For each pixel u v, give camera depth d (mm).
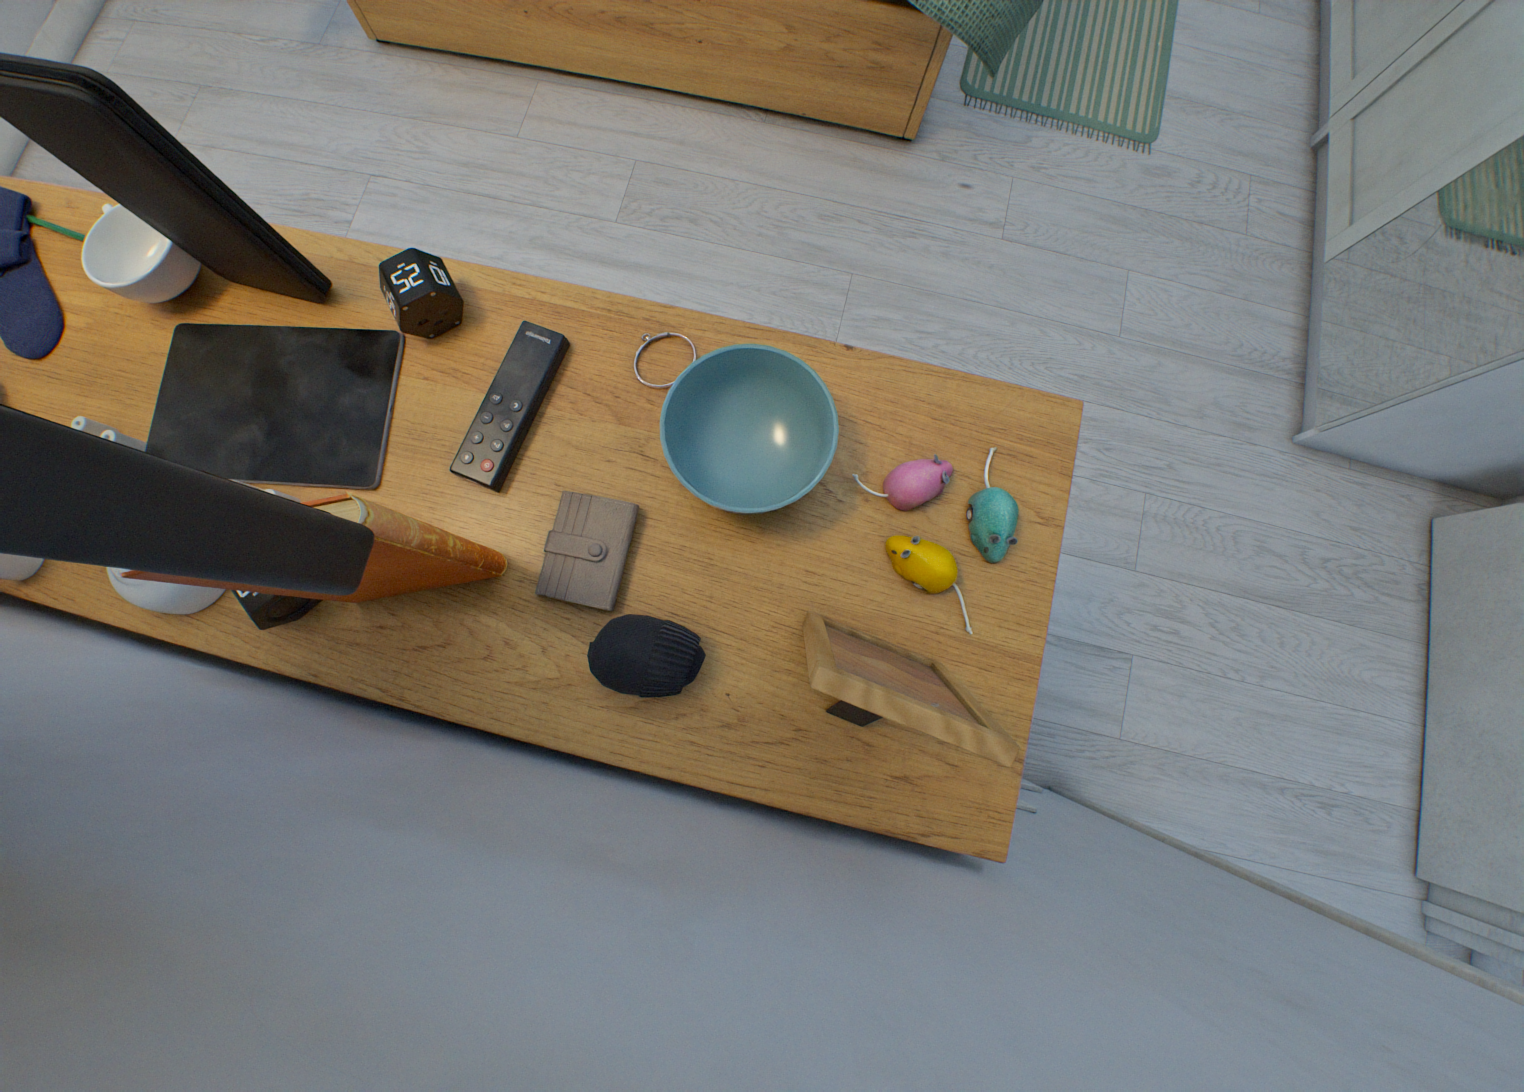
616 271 1434
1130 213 1455
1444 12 1140
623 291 1426
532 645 529
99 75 342
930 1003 275
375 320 577
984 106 1498
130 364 572
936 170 1473
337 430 552
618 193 1466
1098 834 848
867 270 1432
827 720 519
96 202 601
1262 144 1488
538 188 1469
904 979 293
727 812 513
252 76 1531
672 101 1506
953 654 527
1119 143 1482
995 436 557
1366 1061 306
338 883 251
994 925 396
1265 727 1269
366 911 237
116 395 567
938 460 533
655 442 557
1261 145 1487
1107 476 1354
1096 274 1430
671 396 490
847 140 1487
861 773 512
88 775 280
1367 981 445
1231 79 1518
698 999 236
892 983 286
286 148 1494
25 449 93
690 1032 215
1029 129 1492
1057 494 548
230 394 558
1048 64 1514
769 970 272
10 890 187
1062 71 1511
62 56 1524
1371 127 1294
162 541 121
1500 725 1121
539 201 1464
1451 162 1083
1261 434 1368
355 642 530
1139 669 1289
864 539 542
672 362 568
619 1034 204
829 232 1447
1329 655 1291
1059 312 1415
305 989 185
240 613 534
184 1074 143
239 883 231
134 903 201
